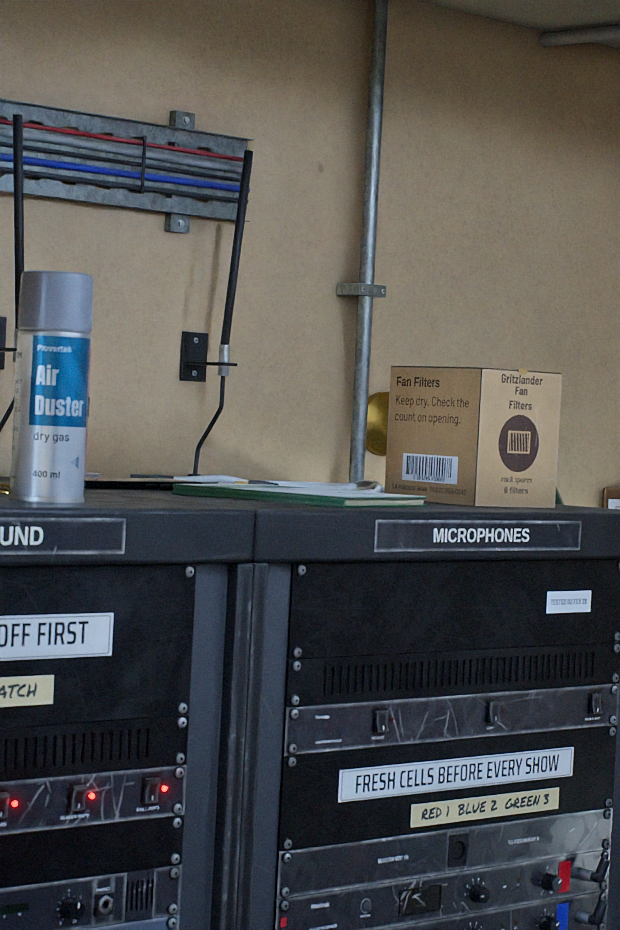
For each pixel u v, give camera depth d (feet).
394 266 9.690
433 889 7.230
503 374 7.659
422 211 9.792
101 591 6.237
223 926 6.564
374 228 9.414
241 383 9.121
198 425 8.975
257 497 7.197
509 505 7.706
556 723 7.609
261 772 6.702
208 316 8.982
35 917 6.138
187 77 8.844
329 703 6.866
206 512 6.438
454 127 9.903
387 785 7.054
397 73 9.643
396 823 7.097
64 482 6.361
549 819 7.609
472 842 7.348
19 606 6.047
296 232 9.286
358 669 6.945
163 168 8.704
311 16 9.282
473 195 10.010
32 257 8.376
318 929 6.884
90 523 6.149
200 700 6.522
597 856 7.797
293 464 9.342
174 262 8.847
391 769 7.063
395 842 7.098
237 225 8.793
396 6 9.618
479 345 10.087
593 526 7.630
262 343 9.188
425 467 7.820
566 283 10.476
